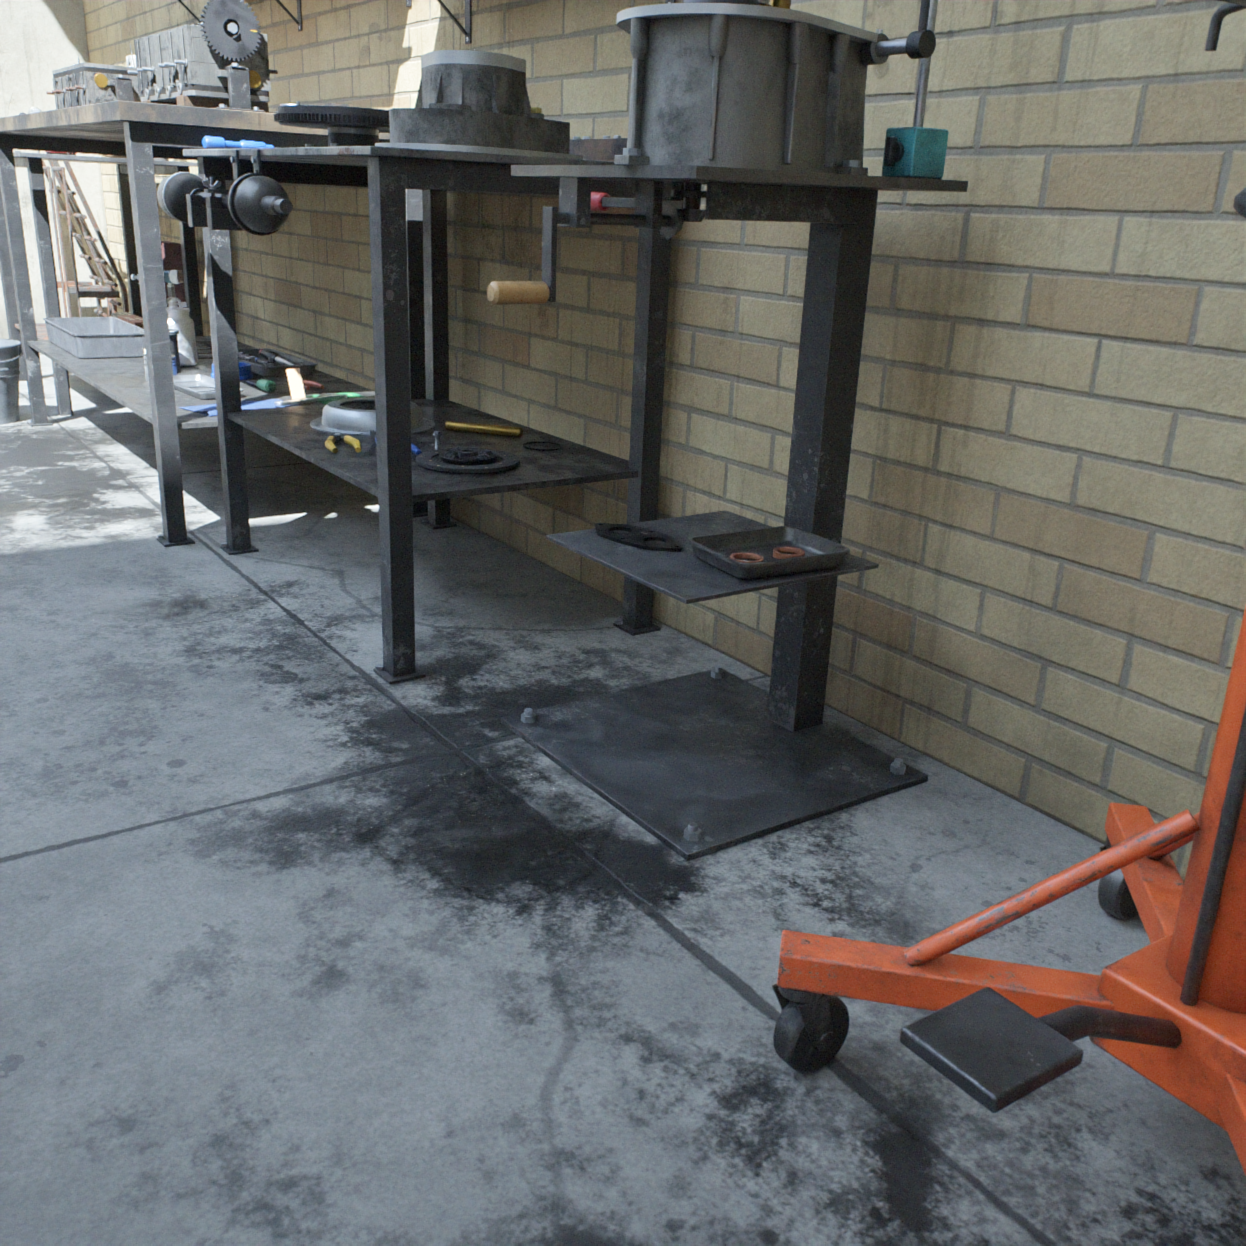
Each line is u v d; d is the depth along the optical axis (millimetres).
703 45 1238
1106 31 1347
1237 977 939
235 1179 955
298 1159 977
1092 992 1004
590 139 2012
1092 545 1459
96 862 1387
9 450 3430
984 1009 828
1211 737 1372
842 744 1743
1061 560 1499
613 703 1853
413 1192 949
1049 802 1572
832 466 1659
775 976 1229
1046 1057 784
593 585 2420
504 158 1755
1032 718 1573
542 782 1615
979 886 1409
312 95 3202
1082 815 1533
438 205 2596
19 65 4930
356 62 2948
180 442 3633
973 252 1536
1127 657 1444
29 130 3121
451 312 2744
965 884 1412
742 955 1261
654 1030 1142
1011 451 1535
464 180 1751
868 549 1770
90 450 3475
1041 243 1454
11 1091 1039
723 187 1387
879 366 1697
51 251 3803
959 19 1502
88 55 5054
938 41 1533
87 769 1603
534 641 2127
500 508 2697
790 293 1822
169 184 2139
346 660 2007
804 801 1571
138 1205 929
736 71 1245
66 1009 1142
